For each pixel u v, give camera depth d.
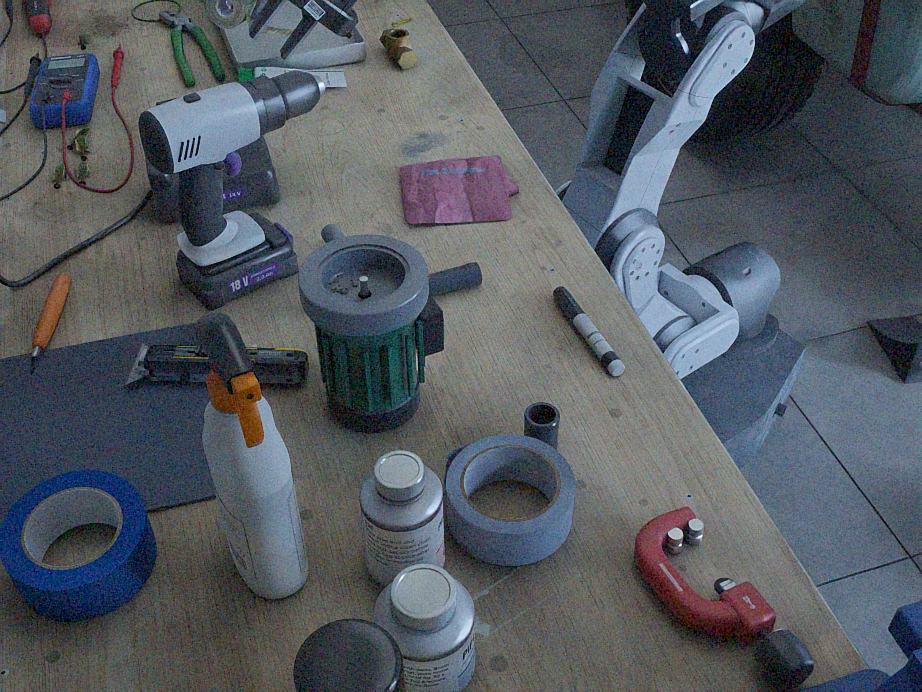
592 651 0.825
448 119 1.424
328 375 0.957
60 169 1.332
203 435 0.805
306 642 0.606
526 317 1.122
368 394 0.949
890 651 1.826
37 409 1.016
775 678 0.784
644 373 1.058
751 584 0.836
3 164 1.348
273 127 1.066
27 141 1.389
